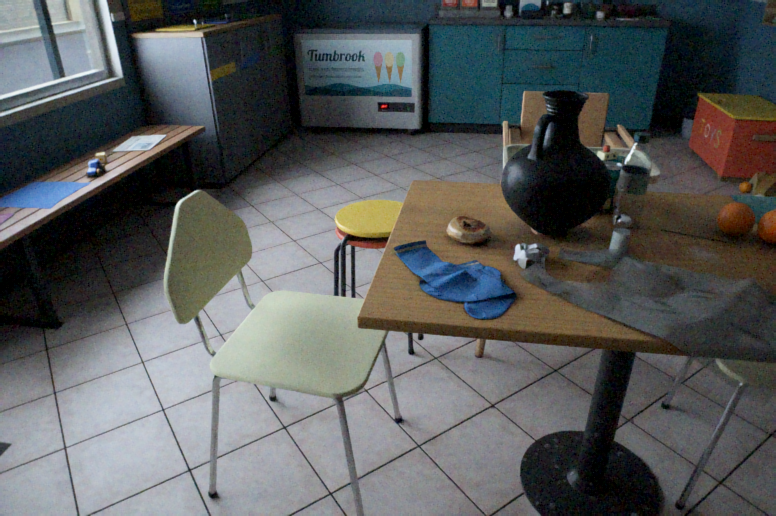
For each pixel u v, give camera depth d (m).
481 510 1.448
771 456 1.571
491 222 1.290
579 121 1.954
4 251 2.474
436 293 1.010
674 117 4.754
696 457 1.580
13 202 2.267
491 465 1.579
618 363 1.272
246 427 1.729
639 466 1.548
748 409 1.744
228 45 3.454
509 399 1.820
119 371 1.980
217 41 3.310
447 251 1.164
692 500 1.451
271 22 4.094
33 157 2.602
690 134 4.402
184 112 3.392
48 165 2.700
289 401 1.831
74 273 2.641
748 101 3.738
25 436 1.699
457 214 1.335
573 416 1.743
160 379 1.939
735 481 1.499
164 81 3.317
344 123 4.649
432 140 4.530
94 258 2.778
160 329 2.212
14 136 2.482
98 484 1.535
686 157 4.049
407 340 2.120
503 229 1.255
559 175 1.084
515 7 4.562
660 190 3.462
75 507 1.467
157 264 2.706
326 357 1.316
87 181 2.477
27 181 2.502
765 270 1.066
